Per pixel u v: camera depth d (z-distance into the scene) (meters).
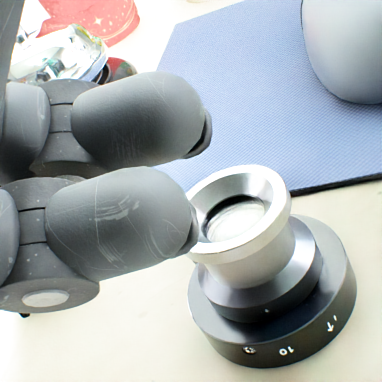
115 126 0.112
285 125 0.231
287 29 0.293
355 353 0.148
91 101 0.115
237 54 0.296
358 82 0.209
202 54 0.313
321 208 0.192
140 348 0.180
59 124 0.116
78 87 0.121
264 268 0.147
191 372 0.165
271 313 0.150
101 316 0.198
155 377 0.169
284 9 0.312
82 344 0.192
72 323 0.202
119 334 0.188
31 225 0.101
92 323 0.198
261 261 0.146
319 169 0.203
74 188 0.103
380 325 0.151
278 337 0.147
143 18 0.406
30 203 0.103
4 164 0.113
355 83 0.210
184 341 0.175
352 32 0.207
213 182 0.160
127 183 0.098
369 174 0.190
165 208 0.097
